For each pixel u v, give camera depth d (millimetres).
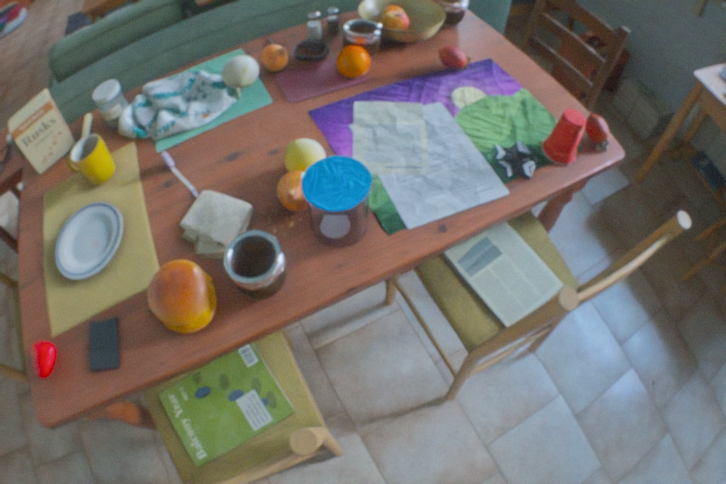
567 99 945
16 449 1124
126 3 2314
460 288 1023
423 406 1321
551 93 952
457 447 1254
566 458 1217
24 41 2748
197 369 918
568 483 1173
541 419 1289
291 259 721
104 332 638
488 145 851
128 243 730
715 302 1483
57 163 844
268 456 833
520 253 1058
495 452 1241
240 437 842
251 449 834
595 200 1727
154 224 753
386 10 1024
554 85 970
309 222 756
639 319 1456
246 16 1057
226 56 1008
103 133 884
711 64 1397
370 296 1503
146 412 912
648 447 1207
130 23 1002
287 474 1205
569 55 1866
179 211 767
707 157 1646
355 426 1289
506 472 1207
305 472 1211
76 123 912
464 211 771
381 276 712
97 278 693
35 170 837
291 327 1445
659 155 1585
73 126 907
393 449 1253
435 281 1034
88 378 603
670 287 1522
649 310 1473
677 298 1496
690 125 1724
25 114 705
